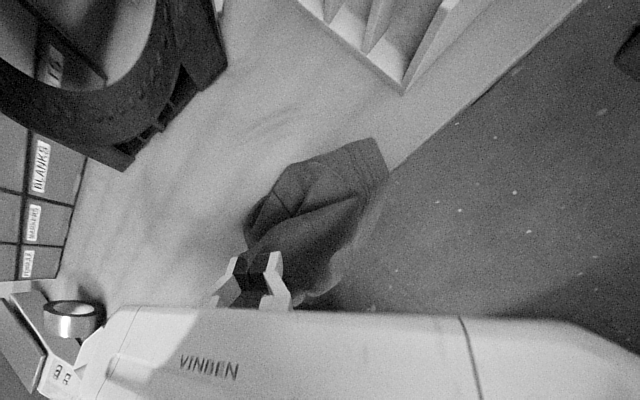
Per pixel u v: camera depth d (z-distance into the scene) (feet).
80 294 1.650
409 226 2.581
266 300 0.316
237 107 0.761
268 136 0.740
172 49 0.667
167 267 1.138
